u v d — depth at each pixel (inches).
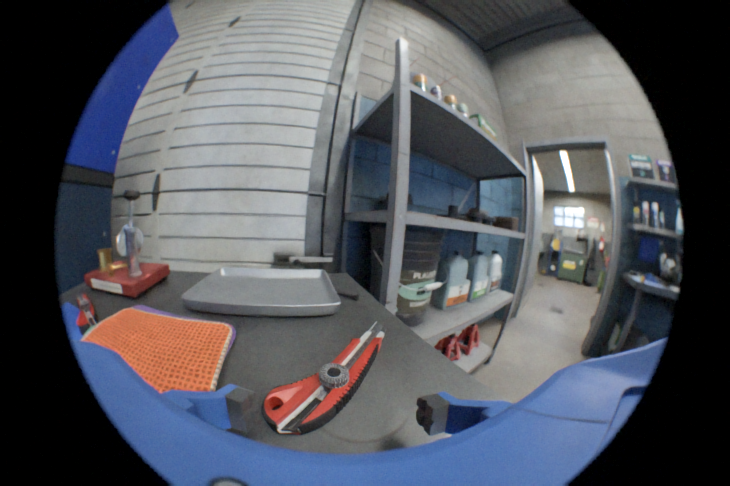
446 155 37.30
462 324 25.84
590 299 61.69
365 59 29.22
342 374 4.17
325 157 28.26
